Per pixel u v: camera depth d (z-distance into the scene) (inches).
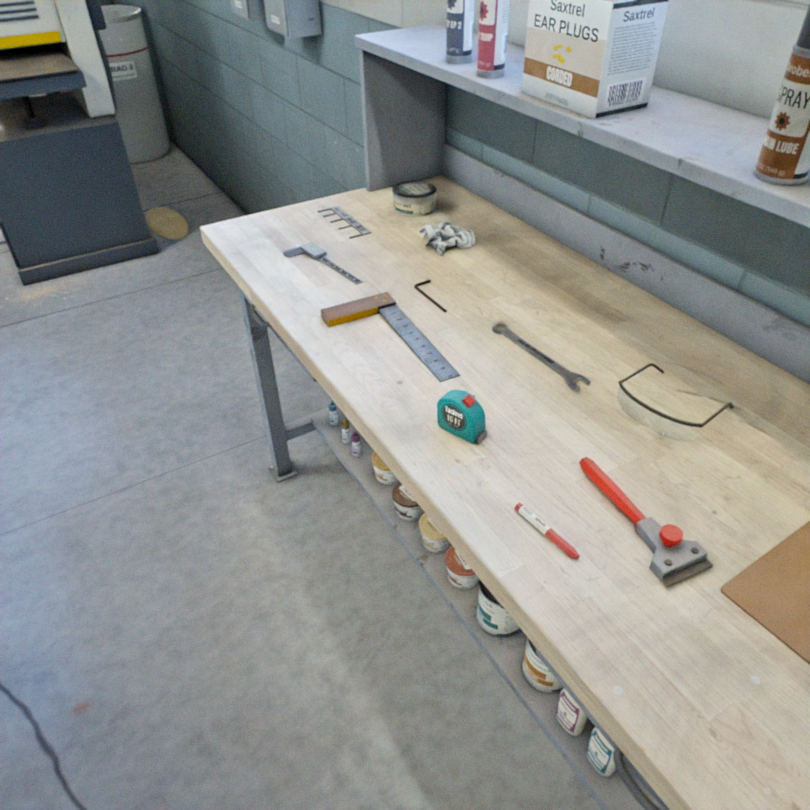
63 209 126.23
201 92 151.15
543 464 40.71
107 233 132.66
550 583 34.13
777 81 41.85
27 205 122.79
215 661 68.74
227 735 62.95
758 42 42.04
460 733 62.77
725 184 35.89
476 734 62.68
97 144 123.21
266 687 66.51
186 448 93.43
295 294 56.80
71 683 67.15
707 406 44.68
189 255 138.30
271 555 78.99
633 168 53.79
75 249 131.22
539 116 46.28
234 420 97.88
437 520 38.85
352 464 78.95
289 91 108.13
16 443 94.76
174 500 85.94
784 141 33.40
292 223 67.65
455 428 42.30
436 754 61.35
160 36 165.30
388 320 52.77
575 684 30.99
